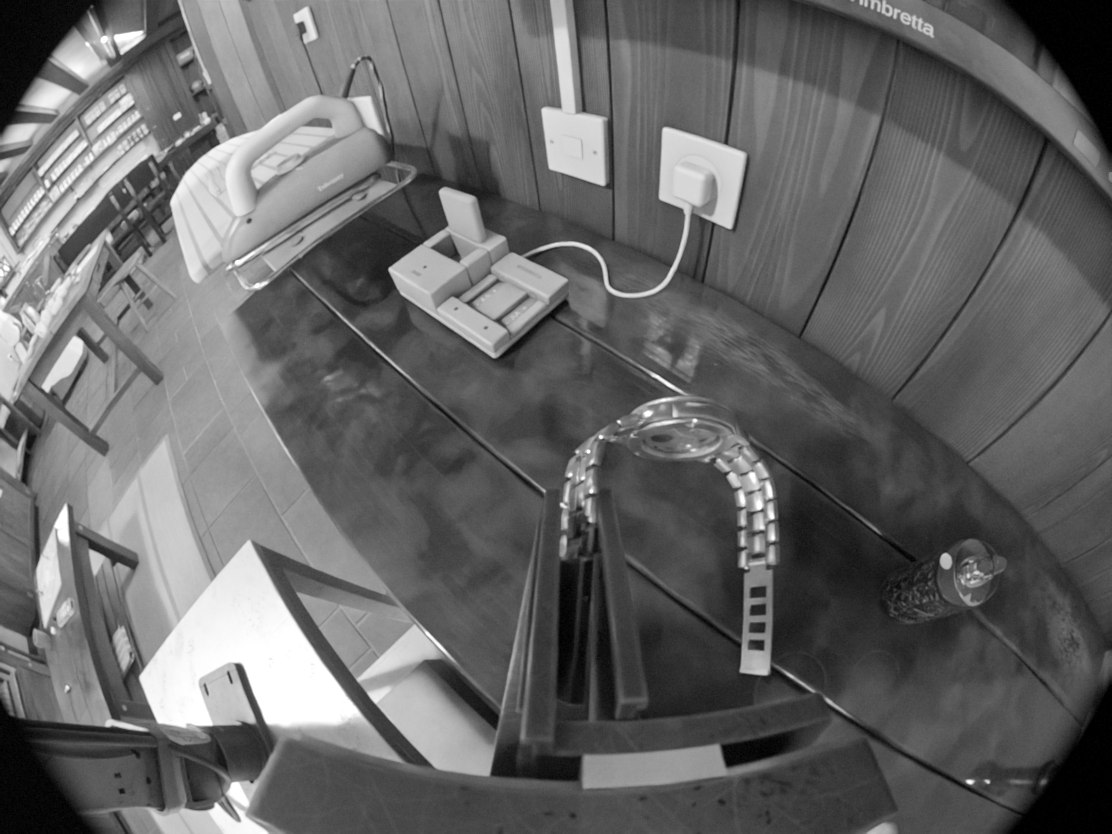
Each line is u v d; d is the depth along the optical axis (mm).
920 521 276
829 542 285
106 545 909
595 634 103
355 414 394
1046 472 200
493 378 398
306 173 365
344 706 279
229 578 343
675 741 53
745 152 293
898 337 299
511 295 426
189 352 1655
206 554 1088
